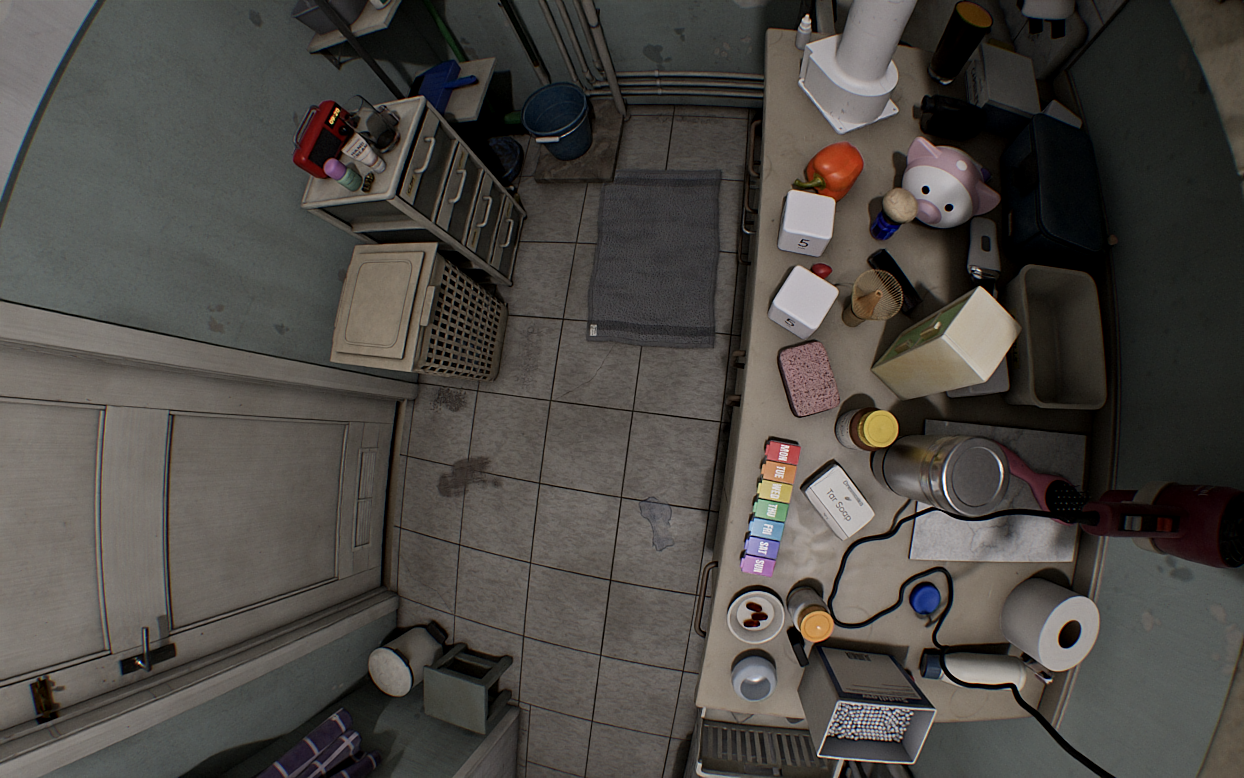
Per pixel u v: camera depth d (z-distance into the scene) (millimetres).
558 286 1608
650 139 1609
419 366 1129
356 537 1479
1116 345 471
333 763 871
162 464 739
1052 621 412
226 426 934
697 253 1527
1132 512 273
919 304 574
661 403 1508
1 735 274
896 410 567
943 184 478
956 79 588
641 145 1612
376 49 1081
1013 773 475
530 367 1595
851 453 573
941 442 389
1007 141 565
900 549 548
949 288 568
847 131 609
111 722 474
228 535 939
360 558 1491
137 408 672
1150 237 398
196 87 603
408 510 1628
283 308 1006
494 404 1605
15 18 226
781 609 550
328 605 1312
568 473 1537
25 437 429
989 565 521
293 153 858
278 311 991
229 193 771
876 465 533
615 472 1511
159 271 642
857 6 421
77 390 530
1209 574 271
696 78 1440
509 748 1394
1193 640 268
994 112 525
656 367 1522
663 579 1451
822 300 532
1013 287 493
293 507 1184
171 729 615
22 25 241
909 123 597
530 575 1525
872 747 416
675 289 1527
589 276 1592
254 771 781
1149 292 408
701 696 571
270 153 852
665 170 1577
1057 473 508
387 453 1633
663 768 1378
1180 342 355
